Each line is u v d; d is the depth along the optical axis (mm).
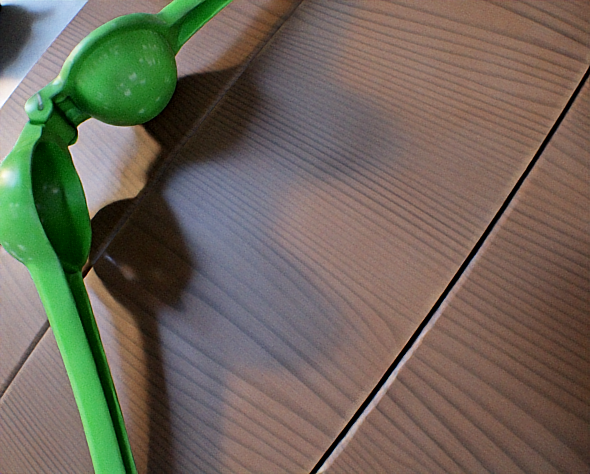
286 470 183
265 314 204
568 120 192
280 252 211
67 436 214
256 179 225
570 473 154
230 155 233
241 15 259
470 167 198
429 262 191
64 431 215
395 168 207
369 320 191
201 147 239
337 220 208
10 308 245
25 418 223
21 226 187
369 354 187
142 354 215
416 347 184
